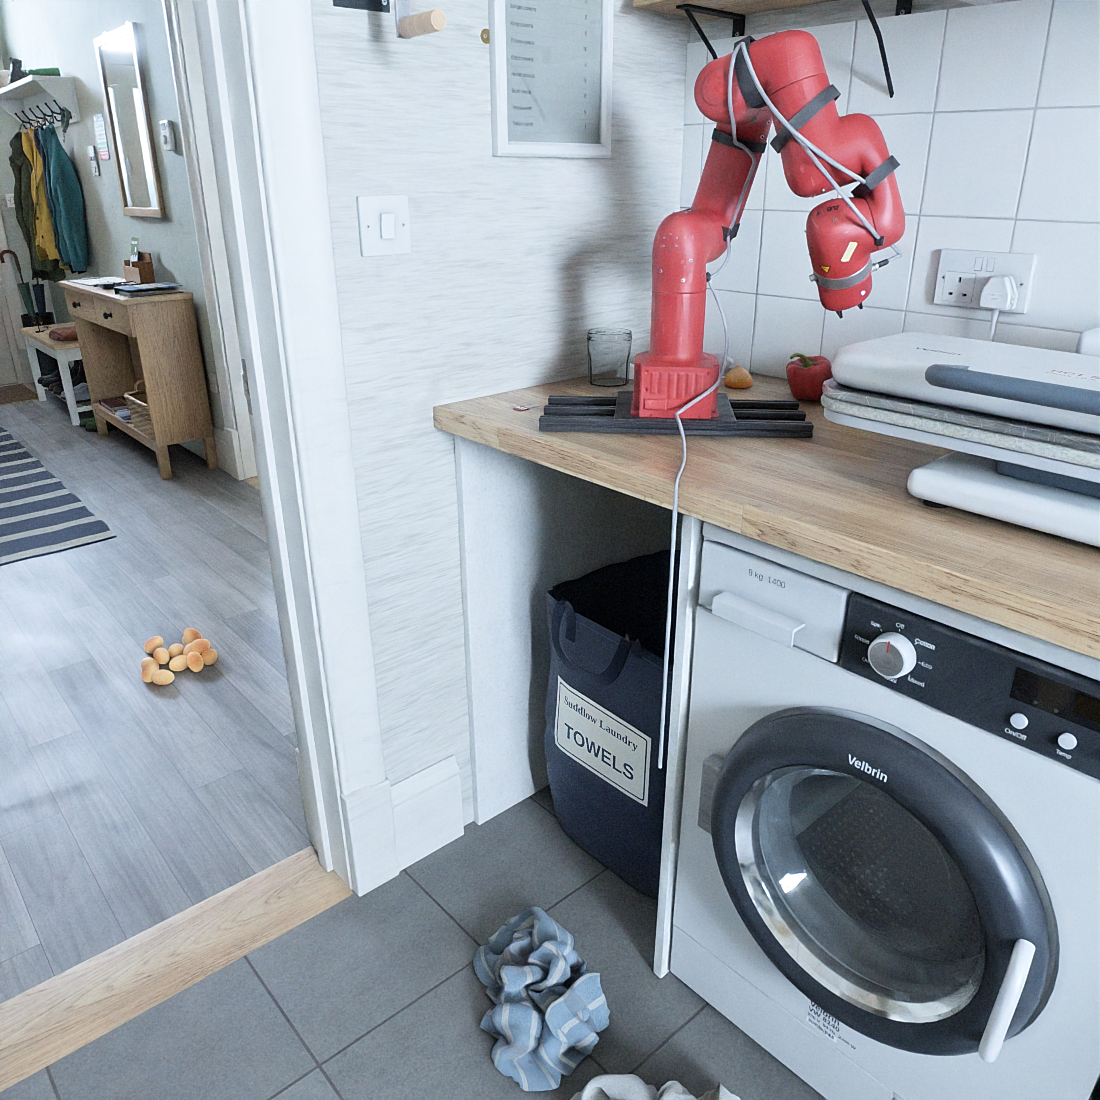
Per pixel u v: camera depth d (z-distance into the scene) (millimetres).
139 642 2532
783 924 1167
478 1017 1387
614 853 1639
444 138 1302
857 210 1045
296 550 1381
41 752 2039
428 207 1319
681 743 1263
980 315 1313
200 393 3903
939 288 1340
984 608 808
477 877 1672
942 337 1082
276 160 1134
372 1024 1375
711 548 1112
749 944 1270
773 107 1030
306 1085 1278
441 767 1698
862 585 958
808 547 942
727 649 1144
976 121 1241
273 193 1142
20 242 5627
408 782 1650
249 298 1244
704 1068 1301
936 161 1299
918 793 923
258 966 1478
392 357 1357
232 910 1588
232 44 1095
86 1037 1344
